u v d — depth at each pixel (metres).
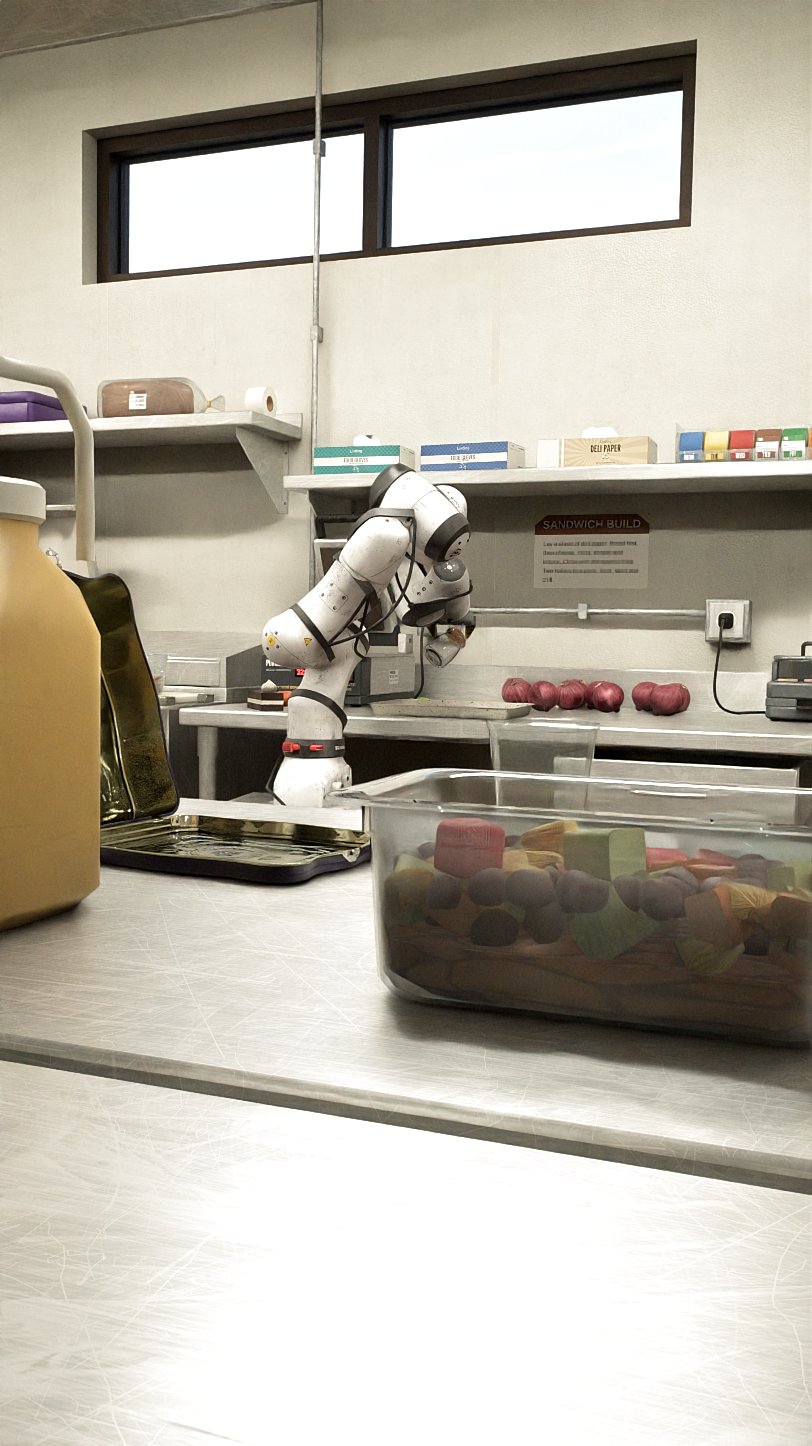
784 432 3.013
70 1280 0.365
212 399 3.808
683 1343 0.338
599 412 3.394
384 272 3.590
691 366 3.302
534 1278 0.371
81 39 3.877
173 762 3.101
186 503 3.859
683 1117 0.497
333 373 3.663
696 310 3.289
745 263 3.239
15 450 4.029
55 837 0.798
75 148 3.930
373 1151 0.459
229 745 3.348
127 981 0.675
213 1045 0.573
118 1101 0.503
